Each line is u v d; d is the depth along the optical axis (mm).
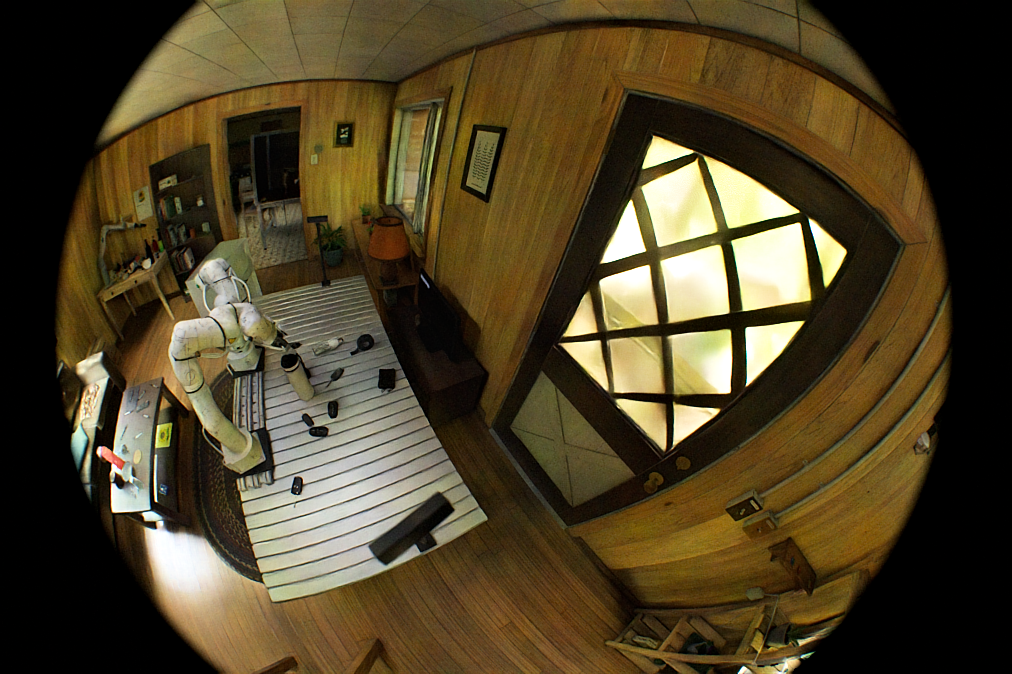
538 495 1480
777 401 422
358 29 596
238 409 640
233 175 3348
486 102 1030
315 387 884
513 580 1016
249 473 502
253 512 436
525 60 755
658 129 520
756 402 476
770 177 331
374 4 394
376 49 927
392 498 677
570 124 737
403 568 941
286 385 836
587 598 946
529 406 1384
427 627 695
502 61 850
